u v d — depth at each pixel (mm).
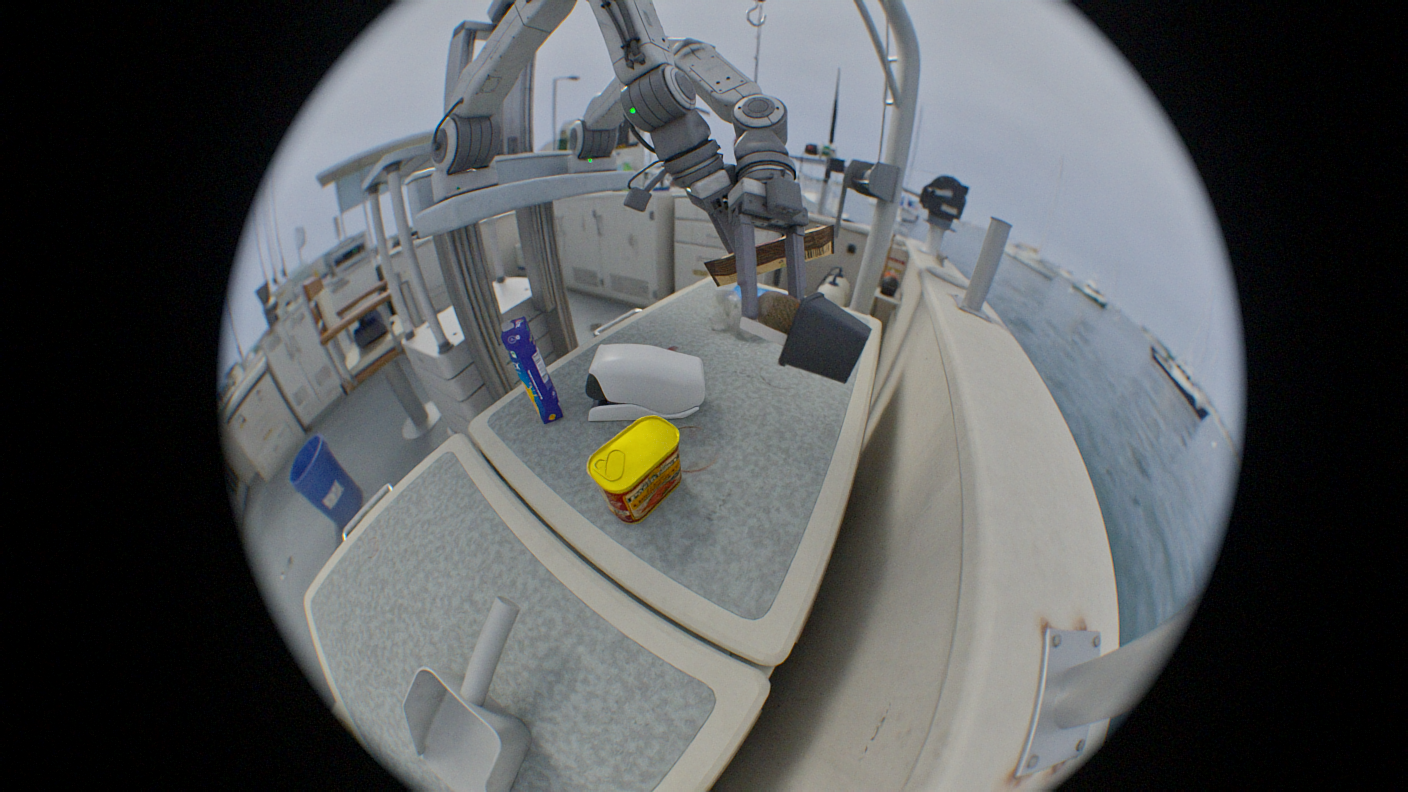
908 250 1253
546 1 94
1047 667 56
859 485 819
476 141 241
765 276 1638
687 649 208
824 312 239
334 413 891
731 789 194
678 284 1902
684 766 112
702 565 277
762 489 356
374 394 1130
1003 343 422
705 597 250
